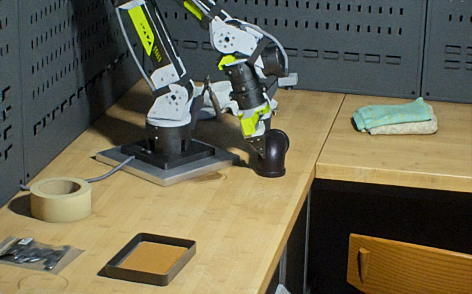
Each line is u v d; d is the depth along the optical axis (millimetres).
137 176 2353
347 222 3128
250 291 1869
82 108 2584
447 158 2501
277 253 2042
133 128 2645
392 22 2864
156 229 2098
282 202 2237
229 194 2271
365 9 2868
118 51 2811
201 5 2282
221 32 2289
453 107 2861
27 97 2251
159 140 2379
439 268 2306
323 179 2509
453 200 2463
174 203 2219
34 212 2131
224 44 2295
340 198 3110
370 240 2390
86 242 2036
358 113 2689
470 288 2296
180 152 2394
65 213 2111
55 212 2108
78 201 2117
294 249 2358
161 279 1872
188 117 2401
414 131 2634
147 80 2350
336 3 2878
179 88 2347
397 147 2562
